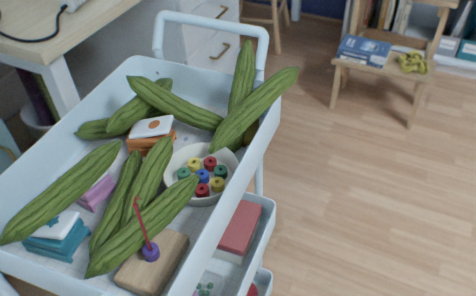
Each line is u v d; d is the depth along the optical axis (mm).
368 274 1304
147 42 1447
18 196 596
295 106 1909
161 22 740
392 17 2089
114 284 521
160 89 664
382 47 1698
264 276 1165
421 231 1415
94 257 489
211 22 707
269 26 2452
